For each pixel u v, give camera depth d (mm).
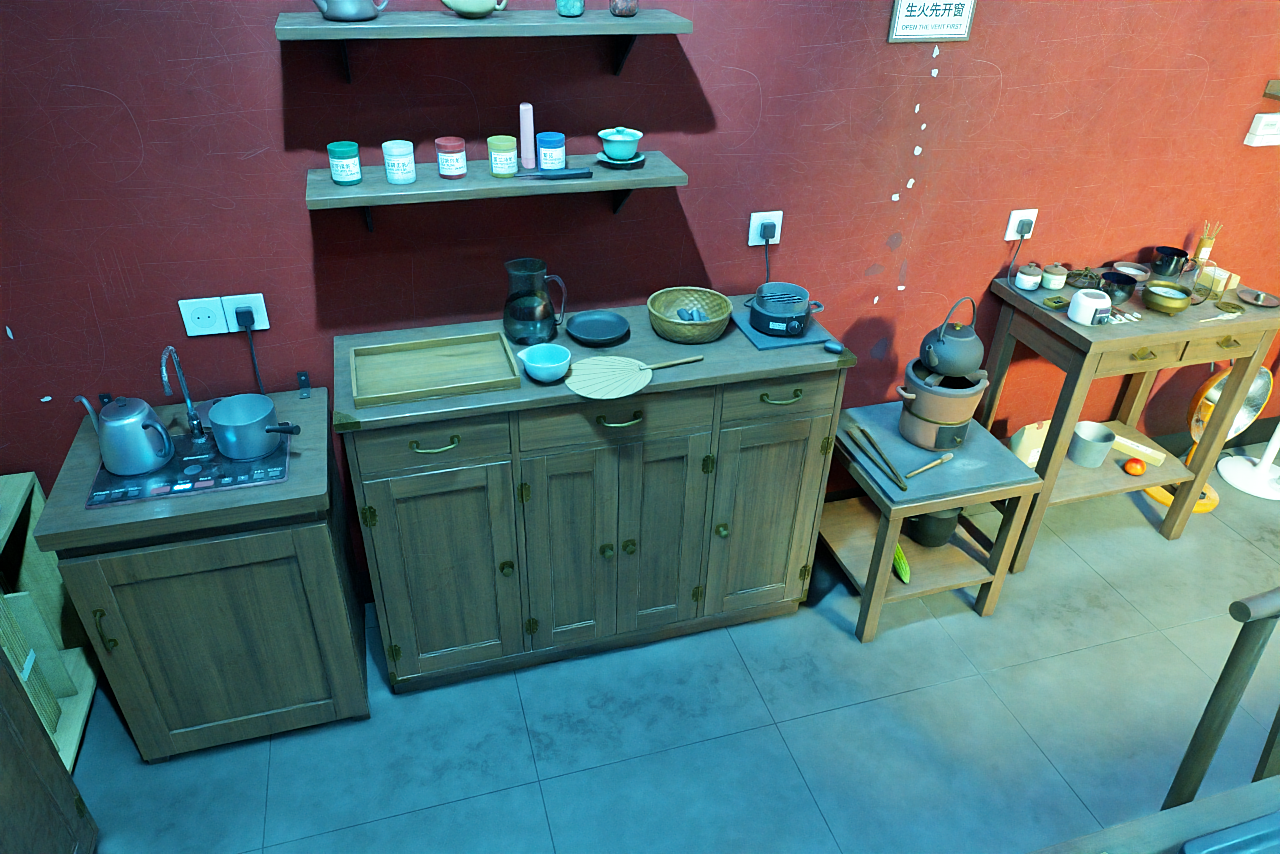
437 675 2174
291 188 1832
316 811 1932
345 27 1546
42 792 1602
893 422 2440
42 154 1669
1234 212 2661
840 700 2235
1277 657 2404
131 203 1758
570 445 1921
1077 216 2490
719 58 1951
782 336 2074
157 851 1844
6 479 1938
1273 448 3044
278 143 1779
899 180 2255
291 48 1697
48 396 1913
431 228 1964
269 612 1870
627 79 1916
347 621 1936
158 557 1711
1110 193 2481
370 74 1762
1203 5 2244
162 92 1672
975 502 2206
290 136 1779
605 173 1857
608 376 1895
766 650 2372
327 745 2077
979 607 2502
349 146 1710
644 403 1919
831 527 2576
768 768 2058
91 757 2030
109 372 1924
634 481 2028
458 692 2221
